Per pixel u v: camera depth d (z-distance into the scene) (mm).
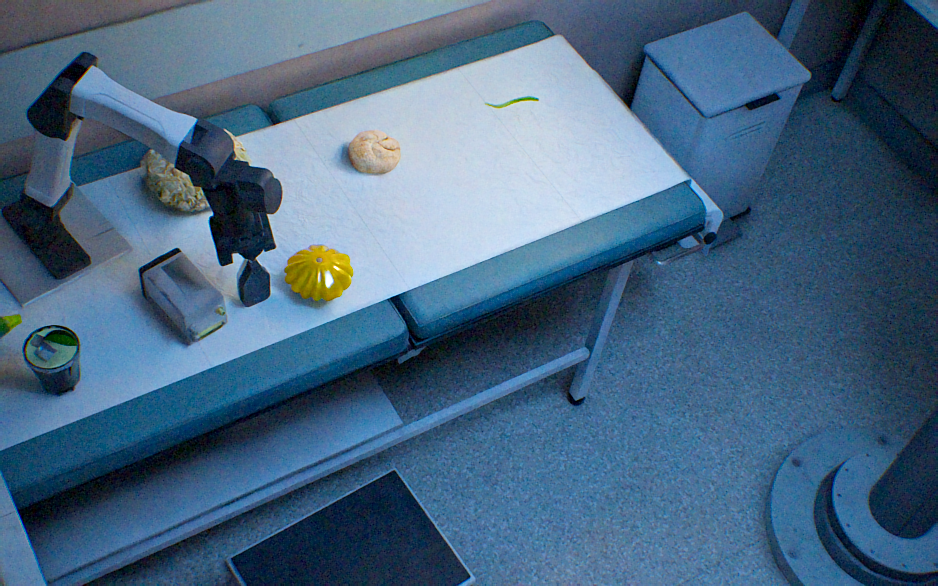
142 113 1784
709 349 3075
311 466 2733
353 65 2569
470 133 2456
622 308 3124
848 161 3571
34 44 2094
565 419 2892
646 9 2980
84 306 2082
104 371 2007
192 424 1980
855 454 2762
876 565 2606
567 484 2783
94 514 2343
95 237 2165
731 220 3352
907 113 3556
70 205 2203
